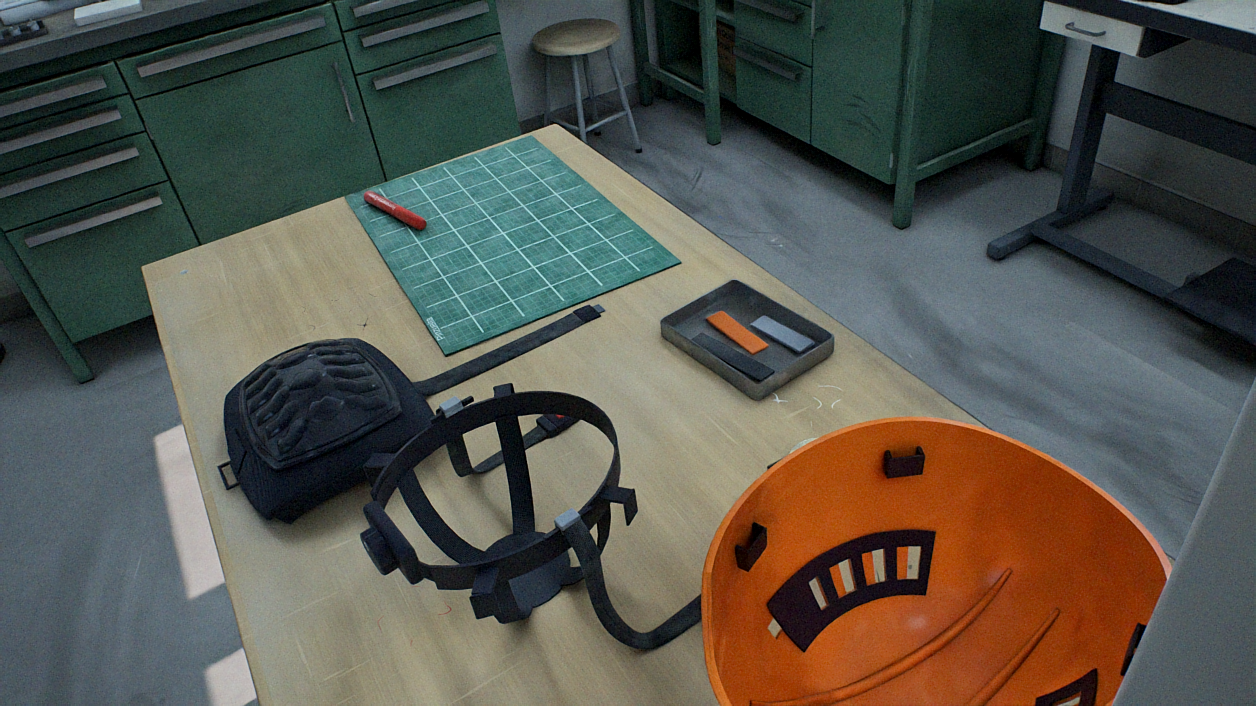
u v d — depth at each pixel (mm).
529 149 1349
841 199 2850
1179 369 2083
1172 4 1787
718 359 886
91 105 2171
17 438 2365
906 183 2574
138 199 2319
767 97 2958
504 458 760
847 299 2436
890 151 2545
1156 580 485
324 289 1110
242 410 857
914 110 2437
